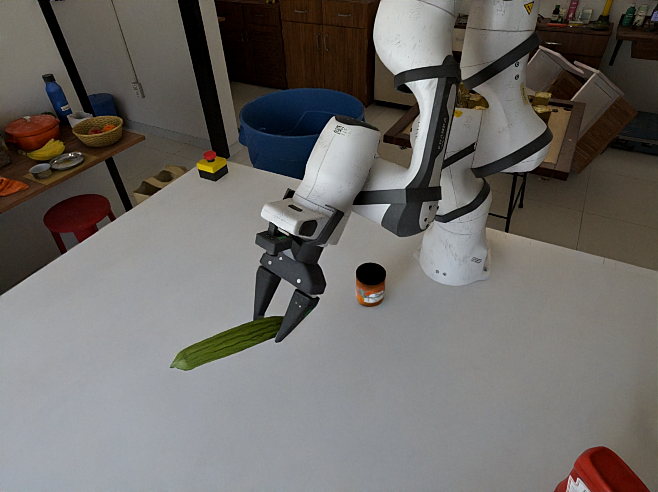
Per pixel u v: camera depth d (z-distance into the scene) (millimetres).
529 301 929
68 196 2311
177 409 757
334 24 3725
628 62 3235
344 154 558
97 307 956
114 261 1078
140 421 742
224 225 1182
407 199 586
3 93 1904
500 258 1040
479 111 780
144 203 1282
